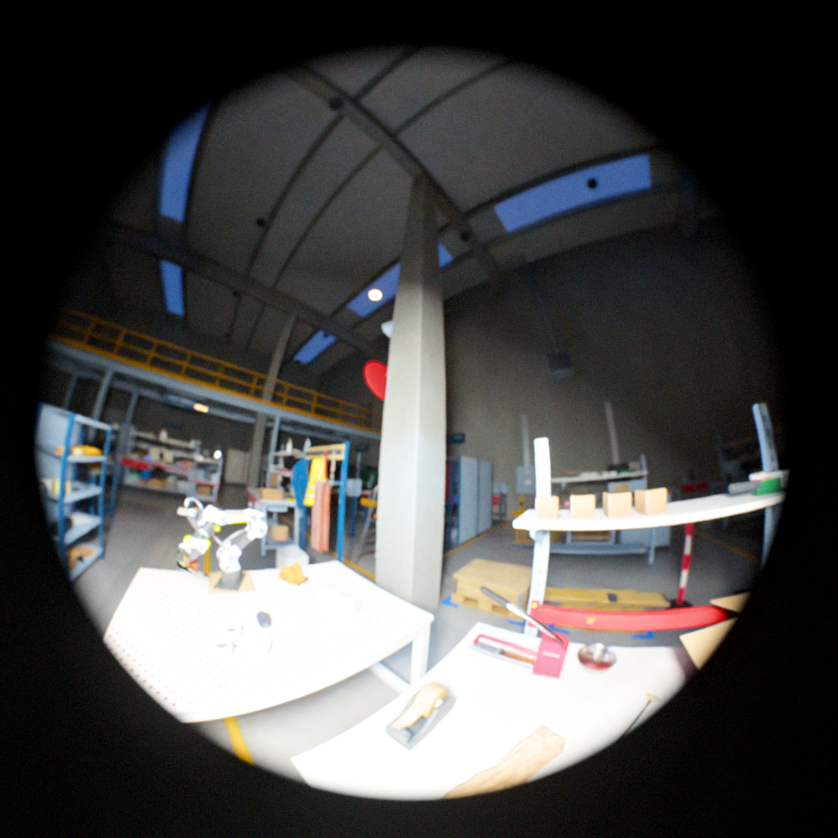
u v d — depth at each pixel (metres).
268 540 2.664
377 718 0.248
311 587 0.870
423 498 1.759
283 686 0.261
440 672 0.440
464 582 1.862
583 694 0.213
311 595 0.794
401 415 1.994
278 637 0.454
